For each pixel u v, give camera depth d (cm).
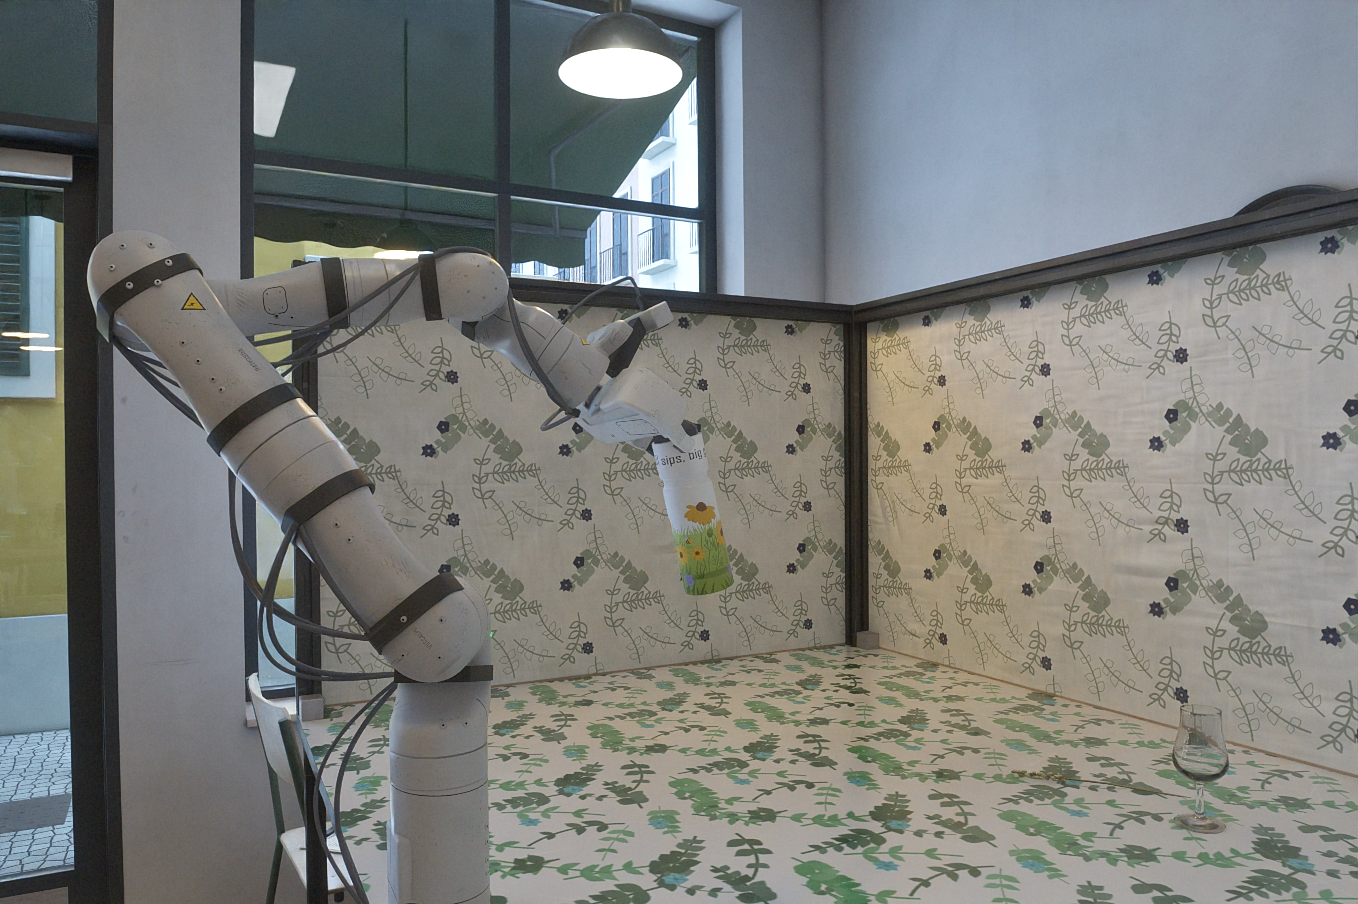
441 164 374.8
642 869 100.3
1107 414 159.6
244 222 248.0
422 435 174.6
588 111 358.9
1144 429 153.3
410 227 406.8
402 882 84.9
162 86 223.5
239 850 232.2
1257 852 101.9
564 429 187.5
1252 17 191.7
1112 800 118.4
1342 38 176.5
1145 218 214.4
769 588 209.8
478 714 88.7
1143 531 153.6
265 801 235.2
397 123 345.7
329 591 167.1
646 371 102.0
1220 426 141.6
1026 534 175.8
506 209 283.9
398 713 88.2
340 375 167.8
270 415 83.9
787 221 312.6
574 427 188.4
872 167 297.9
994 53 253.1
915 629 203.5
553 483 186.4
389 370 171.8
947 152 269.1
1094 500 162.1
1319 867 97.7
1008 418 179.4
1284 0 185.9
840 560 218.8
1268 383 134.9
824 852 104.2
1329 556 127.6
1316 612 129.1
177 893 225.4
